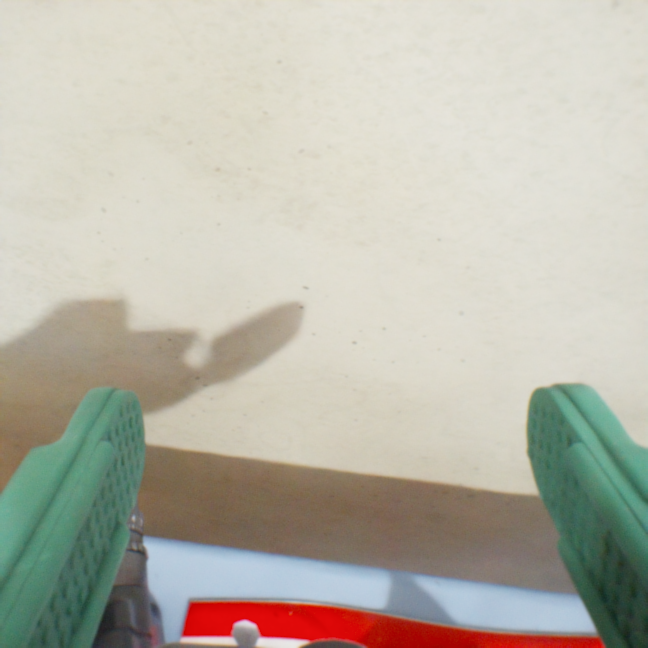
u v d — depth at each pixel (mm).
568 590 600
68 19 189
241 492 492
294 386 350
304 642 251
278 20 182
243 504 514
